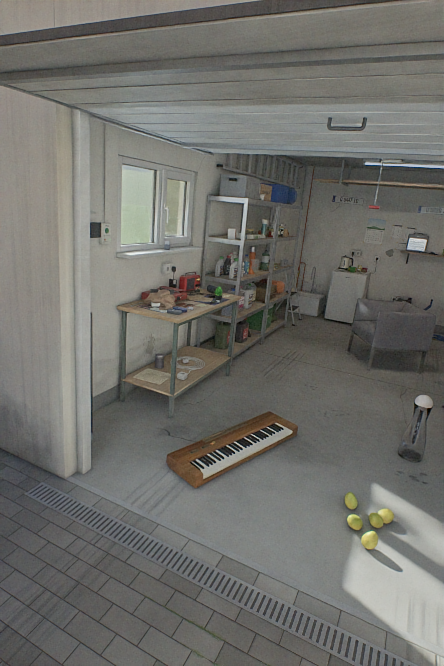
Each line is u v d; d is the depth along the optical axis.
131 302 3.502
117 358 3.529
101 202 2.969
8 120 2.095
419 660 1.687
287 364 4.854
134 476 2.661
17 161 2.133
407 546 2.285
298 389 4.197
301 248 7.550
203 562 2.064
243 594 1.913
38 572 1.928
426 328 4.757
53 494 2.435
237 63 1.089
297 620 1.810
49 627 1.688
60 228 2.123
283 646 1.698
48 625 1.695
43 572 1.931
